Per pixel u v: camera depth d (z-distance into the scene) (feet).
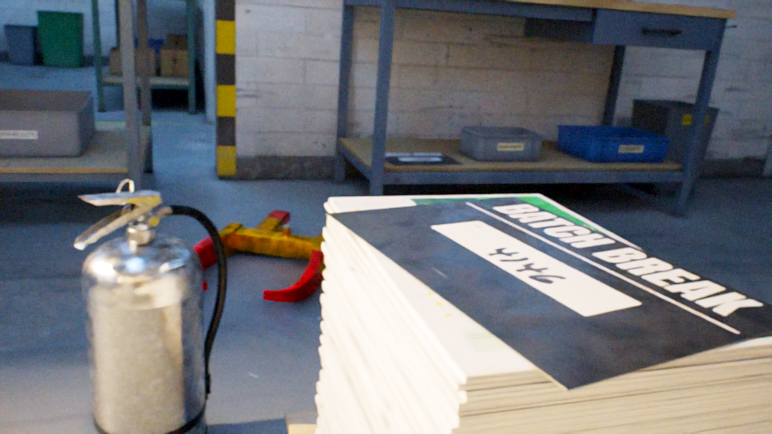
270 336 5.183
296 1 9.173
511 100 10.592
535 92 10.674
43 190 8.526
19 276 5.939
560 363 1.572
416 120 10.239
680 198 9.303
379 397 2.112
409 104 10.124
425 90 10.127
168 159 10.633
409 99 10.099
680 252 7.875
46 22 21.605
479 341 1.659
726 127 11.985
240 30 9.097
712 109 10.193
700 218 9.403
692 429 1.773
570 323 1.787
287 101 9.579
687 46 8.473
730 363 1.727
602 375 1.531
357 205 2.747
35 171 6.853
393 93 9.996
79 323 5.174
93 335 3.186
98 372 3.238
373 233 2.401
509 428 1.574
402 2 7.321
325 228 2.844
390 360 1.954
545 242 2.437
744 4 11.262
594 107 11.069
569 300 1.936
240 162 9.667
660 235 8.481
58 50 21.994
